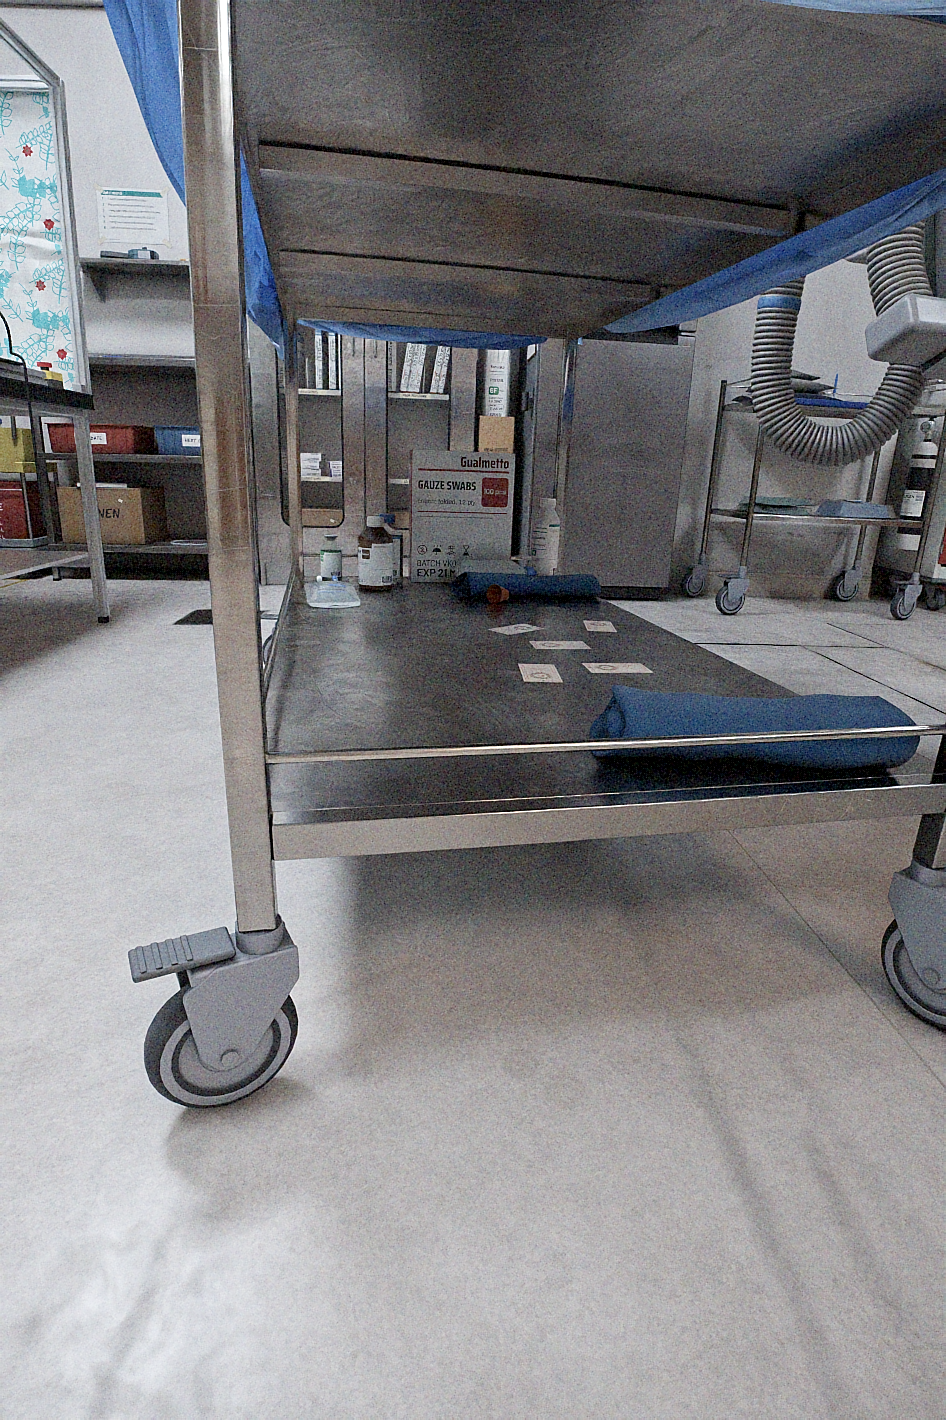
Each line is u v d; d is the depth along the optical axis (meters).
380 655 1.047
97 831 1.050
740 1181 0.557
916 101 0.612
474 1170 0.560
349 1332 0.446
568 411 1.742
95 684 1.729
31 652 1.989
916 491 3.146
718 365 3.087
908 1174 0.564
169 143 0.564
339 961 0.797
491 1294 0.472
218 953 0.555
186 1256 0.486
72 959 0.778
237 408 0.451
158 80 0.503
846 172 0.770
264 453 2.997
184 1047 0.569
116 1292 0.461
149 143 2.992
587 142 0.736
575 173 0.817
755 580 3.399
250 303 1.042
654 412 2.892
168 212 3.081
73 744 1.364
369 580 1.578
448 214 0.970
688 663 1.070
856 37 0.527
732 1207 0.536
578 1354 0.439
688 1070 0.665
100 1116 0.591
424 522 1.683
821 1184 0.555
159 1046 0.555
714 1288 0.479
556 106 0.663
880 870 1.024
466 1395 0.416
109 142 2.978
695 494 3.254
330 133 0.735
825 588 3.439
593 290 1.269
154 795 1.171
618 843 1.077
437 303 1.511
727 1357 0.438
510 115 0.685
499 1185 0.549
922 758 0.730
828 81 0.592
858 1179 0.559
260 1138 0.580
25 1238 0.490
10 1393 0.402
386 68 0.607
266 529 3.094
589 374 2.828
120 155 2.997
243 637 0.496
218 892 0.915
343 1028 0.701
